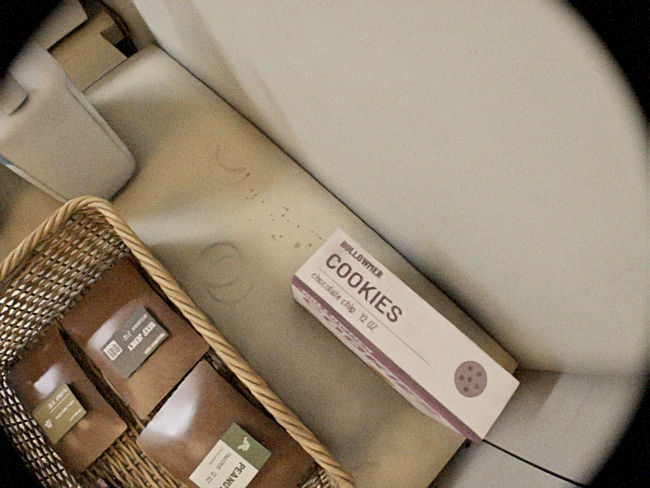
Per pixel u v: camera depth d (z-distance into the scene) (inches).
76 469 10.78
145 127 15.83
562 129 5.40
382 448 12.39
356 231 14.82
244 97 14.66
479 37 5.31
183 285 13.77
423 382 8.32
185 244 14.27
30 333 12.14
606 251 6.42
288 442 11.36
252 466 10.54
